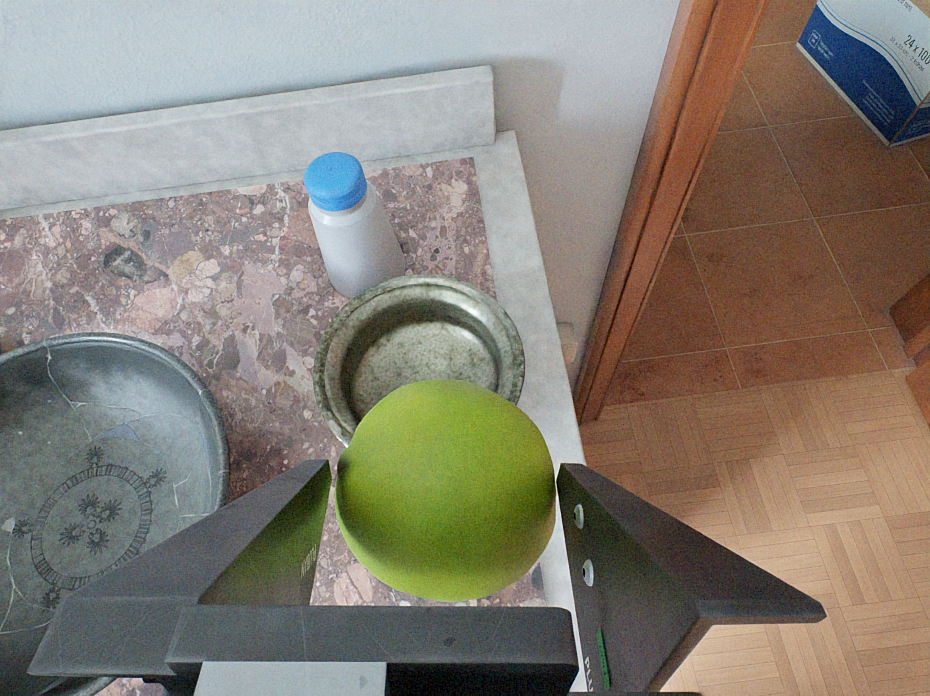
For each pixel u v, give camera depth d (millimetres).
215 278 476
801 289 1432
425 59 484
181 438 391
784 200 1555
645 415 1315
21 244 506
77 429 402
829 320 1389
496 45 480
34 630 347
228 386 431
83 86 471
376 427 174
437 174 510
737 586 91
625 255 728
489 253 472
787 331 1384
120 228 507
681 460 1264
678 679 1083
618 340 965
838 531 1179
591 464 1273
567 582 358
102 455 397
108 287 479
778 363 1349
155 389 391
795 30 1848
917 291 1294
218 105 470
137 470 391
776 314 1406
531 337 435
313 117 476
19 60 446
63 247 502
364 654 74
